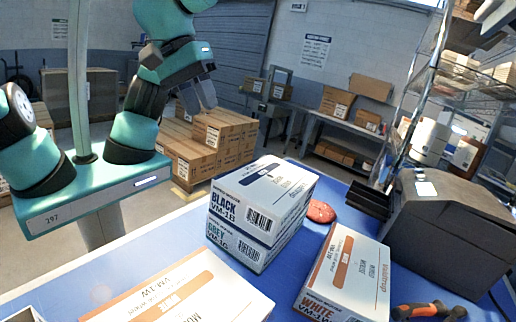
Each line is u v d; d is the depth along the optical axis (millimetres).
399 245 318
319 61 3307
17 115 279
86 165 526
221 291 186
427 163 600
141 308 149
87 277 199
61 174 408
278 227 231
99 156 587
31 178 341
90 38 3572
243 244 267
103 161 568
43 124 1173
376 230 419
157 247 274
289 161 671
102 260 227
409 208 297
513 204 408
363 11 2652
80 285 187
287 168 344
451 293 270
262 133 3744
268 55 3806
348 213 462
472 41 742
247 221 253
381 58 2743
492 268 223
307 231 379
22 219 304
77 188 431
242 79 4230
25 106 319
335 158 3175
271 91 3248
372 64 2849
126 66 4586
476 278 241
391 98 2834
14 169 311
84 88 461
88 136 526
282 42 3572
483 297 258
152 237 288
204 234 321
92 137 2458
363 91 2842
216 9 4127
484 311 229
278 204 246
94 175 496
